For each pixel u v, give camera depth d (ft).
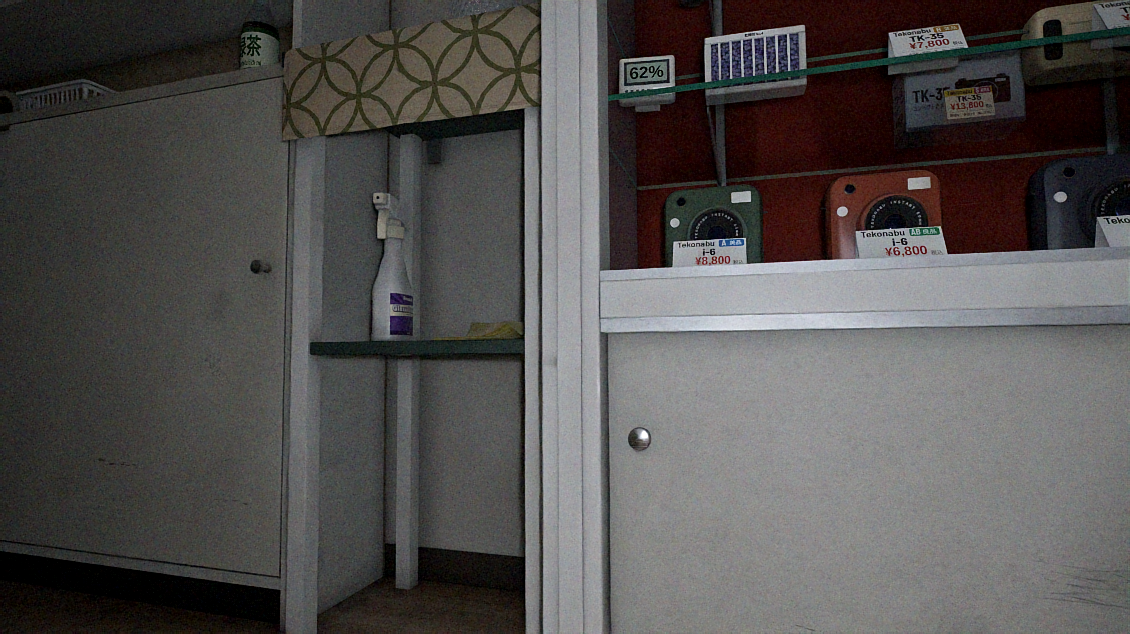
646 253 3.311
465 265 3.752
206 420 3.232
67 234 3.626
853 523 1.755
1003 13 2.864
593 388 1.919
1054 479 1.617
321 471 3.259
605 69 2.090
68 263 3.610
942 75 2.482
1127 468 1.571
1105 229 1.755
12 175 3.803
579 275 1.943
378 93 2.660
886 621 1.716
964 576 1.666
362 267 3.646
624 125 3.052
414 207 3.701
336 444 3.382
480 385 3.678
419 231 3.751
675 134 3.299
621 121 2.981
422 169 3.880
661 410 1.937
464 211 3.774
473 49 2.530
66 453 3.529
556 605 1.916
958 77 2.464
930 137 2.580
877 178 2.123
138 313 3.420
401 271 3.069
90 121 3.620
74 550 3.497
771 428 1.836
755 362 1.860
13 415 3.681
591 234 1.949
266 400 3.122
